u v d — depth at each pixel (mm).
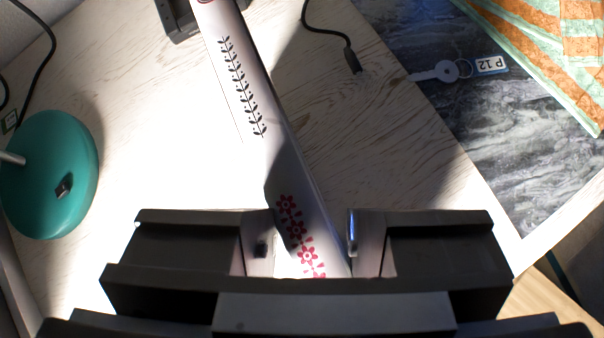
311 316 58
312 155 356
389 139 352
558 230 319
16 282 368
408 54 367
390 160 348
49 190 350
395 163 347
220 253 75
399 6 379
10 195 354
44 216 345
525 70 353
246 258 88
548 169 330
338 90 367
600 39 325
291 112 366
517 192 329
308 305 60
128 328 61
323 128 360
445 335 56
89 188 355
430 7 376
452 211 82
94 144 377
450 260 72
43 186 352
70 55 408
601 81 336
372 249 97
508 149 338
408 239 78
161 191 361
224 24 169
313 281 65
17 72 414
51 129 365
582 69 342
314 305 60
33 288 352
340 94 366
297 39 382
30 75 410
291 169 153
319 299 61
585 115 333
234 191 355
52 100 398
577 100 337
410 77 359
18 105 403
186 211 84
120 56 399
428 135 350
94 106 389
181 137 371
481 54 360
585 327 52
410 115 355
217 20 170
